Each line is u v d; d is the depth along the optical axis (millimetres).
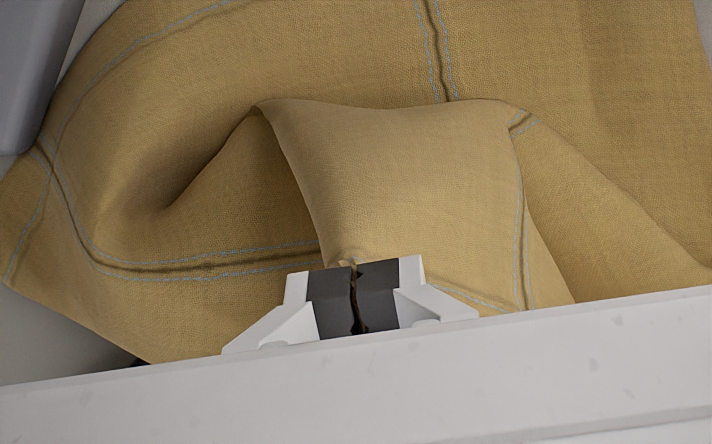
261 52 376
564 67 373
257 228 353
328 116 338
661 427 189
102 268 344
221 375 221
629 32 365
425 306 247
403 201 302
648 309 215
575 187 360
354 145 318
